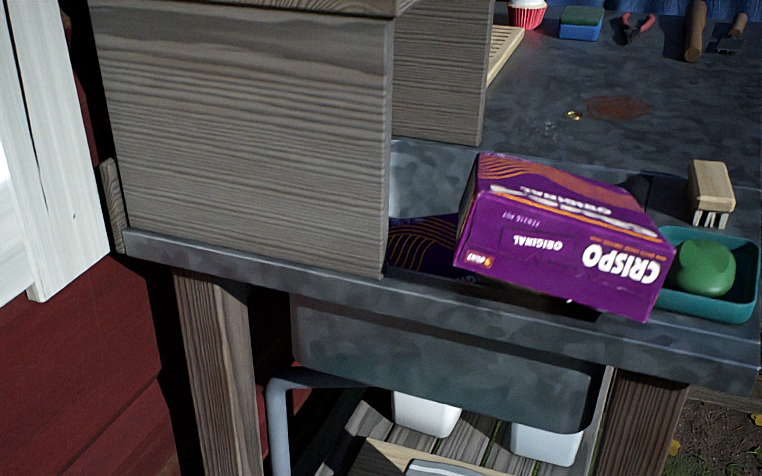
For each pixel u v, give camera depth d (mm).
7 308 765
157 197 788
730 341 644
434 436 1348
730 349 636
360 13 594
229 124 704
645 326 664
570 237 610
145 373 1007
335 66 631
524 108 1081
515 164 756
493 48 1244
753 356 628
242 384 969
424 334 781
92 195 805
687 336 651
